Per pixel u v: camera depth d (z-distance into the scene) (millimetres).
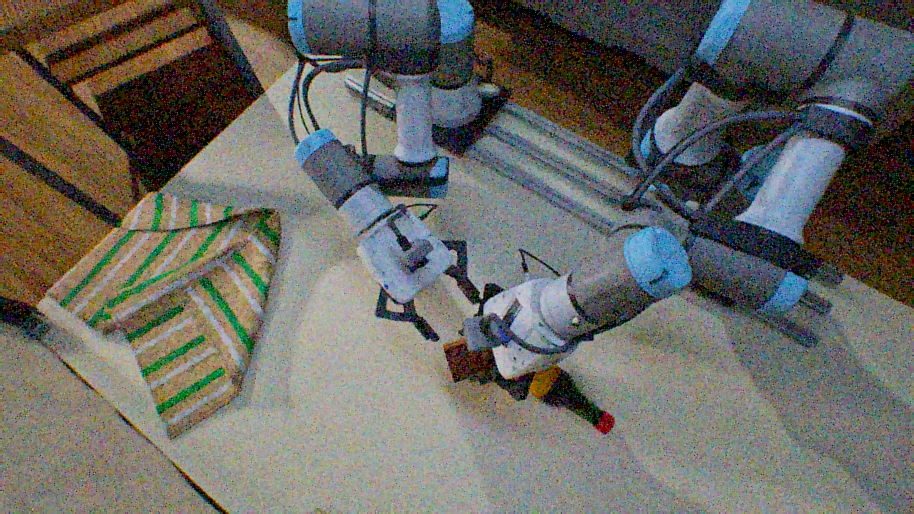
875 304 776
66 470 519
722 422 711
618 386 736
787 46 423
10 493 435
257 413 735
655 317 778
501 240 841
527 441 709
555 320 476
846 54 409
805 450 693
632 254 400
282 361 766
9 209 1776
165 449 718
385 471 698
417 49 557
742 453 694
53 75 1344
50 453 524
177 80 1668
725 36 440
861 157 1760
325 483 694
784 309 443
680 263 404
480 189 883
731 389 730
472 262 826
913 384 725
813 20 414
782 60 431
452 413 727
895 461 684
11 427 521
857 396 720
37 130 1921
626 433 709
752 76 460
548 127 910
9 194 1802
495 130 911
